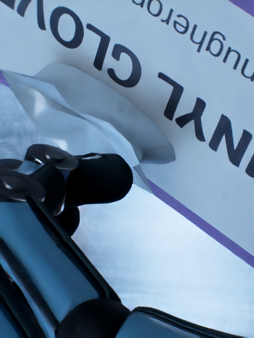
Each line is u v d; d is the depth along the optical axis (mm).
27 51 434
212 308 544
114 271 583
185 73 382
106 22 395
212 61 371
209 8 358
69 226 276
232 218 408
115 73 407
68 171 222
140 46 390
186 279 545
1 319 191
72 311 167
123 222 553
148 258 556
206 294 541
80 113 407
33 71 439
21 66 442
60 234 186
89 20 400
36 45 428
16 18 427
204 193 411
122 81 407
